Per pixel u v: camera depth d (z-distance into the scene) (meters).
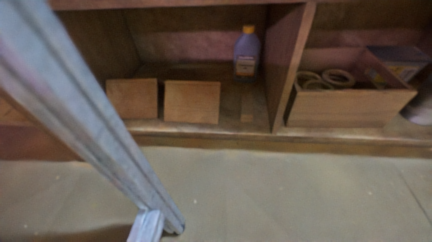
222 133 0.569
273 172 0.575
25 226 0.497
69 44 0.128
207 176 0.578
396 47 0.660
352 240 0.441
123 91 0.618
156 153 0.648
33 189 0.574
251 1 0.300
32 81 0.113
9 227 0.499
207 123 0.586
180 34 0.777
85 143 0.174
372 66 0.576
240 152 0.633
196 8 0.696
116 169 0.199
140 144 0.679
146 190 0.254
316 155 0.609
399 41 0.716
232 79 0.766
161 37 0.794
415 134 0.527
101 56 0.622
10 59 0.102
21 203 0.544
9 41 0.095
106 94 0.622
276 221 0.478
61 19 0.474
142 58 0.879
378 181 0.537
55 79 0.119
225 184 0.556
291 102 0.514
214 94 0.579
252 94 0.691
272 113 0.542
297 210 0.494
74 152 0.587
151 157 0.637
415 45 0.714
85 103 0.154
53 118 0.142
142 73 0.837
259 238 0.454
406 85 0.466
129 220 0.497
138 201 0.281
